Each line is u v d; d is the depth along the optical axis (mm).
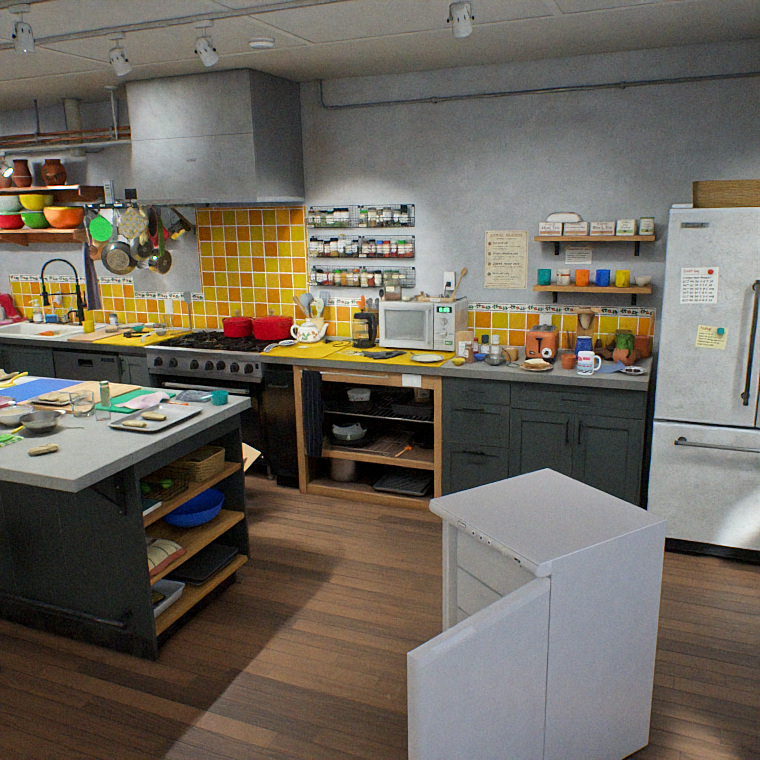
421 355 4239
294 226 4947
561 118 4132
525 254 4389
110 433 2913
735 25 3397
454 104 4347
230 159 4330
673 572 3563
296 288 5057
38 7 2827
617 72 3966
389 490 4440
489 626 1825
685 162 3940
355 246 4753
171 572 3323
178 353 4729
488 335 4223
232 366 4552
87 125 5435
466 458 4139
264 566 3715
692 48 3802
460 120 4356
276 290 5122
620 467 3804
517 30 3397
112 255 5190
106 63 3922
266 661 2941
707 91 3821
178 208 5293
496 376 3918
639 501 3835
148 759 2433
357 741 2492
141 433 2904
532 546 2072
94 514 2898
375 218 4635
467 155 4389
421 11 3018
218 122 4304
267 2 2831
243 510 3515
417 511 4333
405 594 3419
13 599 3075
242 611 3308
